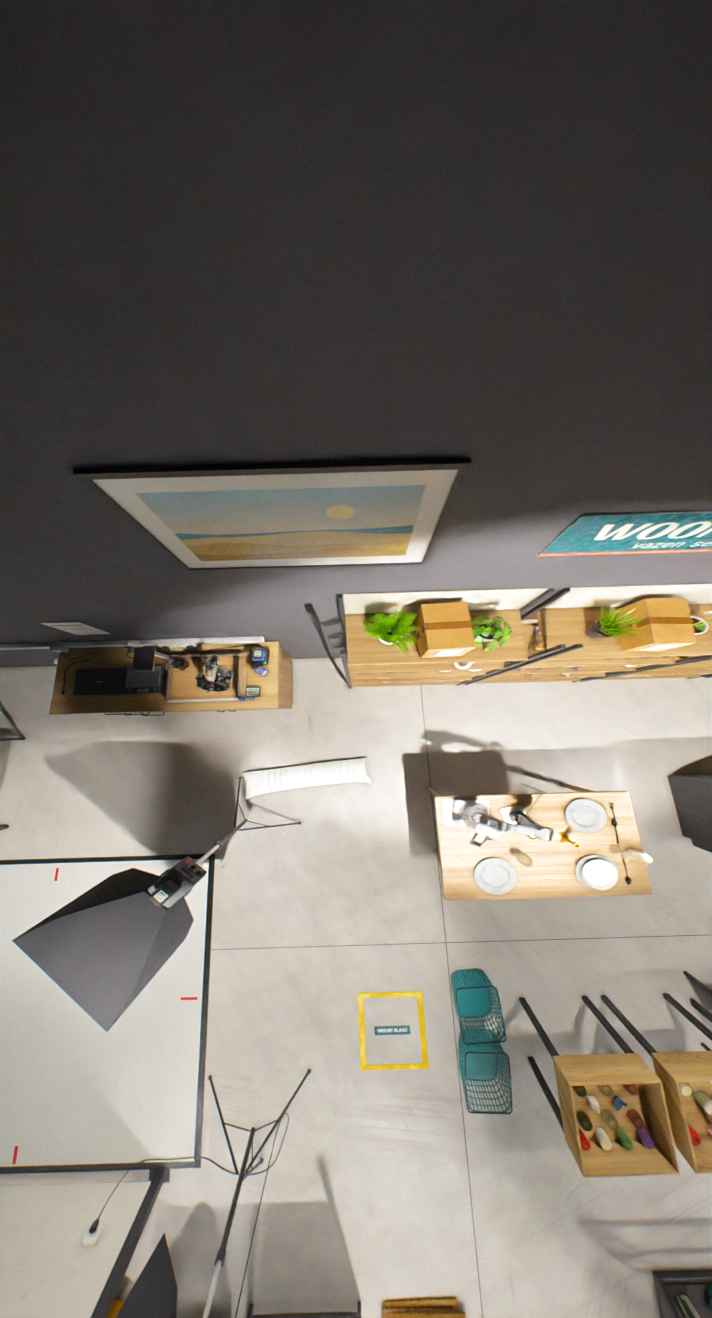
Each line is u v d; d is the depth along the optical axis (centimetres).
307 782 337.5
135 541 129.6
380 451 89.6
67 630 242.1
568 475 100.6
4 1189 266.5
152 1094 285.8
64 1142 278.6
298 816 338.4
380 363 67.5
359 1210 267.8
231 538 127.1
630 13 34.4
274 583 172.2
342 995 302.1
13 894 322.8
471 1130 279.2
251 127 40.4
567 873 258.1
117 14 33.8
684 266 54.1
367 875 325.3
